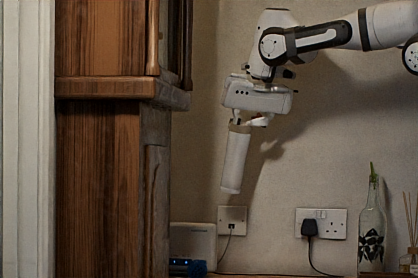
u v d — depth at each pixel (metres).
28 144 2.322
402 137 3.118
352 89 3.135
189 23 2.724
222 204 3.240
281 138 3.188
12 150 2.317
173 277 3.056
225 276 3.114
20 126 2.322
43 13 2.299
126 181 2.413
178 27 2.691
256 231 3.226
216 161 3.233
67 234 2.451
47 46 2.317
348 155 3.153
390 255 3.152
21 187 2.333
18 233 2.341
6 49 2.301
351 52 3.127
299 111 3.171
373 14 2.674
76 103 2.421
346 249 3.177
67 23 2.379
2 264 2.356
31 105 2.313
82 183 2.434
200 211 3.255
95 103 2.412
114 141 2.411
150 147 2.480
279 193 3.203
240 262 3.243
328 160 3.166
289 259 3.213
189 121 3.239
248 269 3.240
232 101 2.958
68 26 2.379
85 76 2.381
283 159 3.192
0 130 2.332
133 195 2.412
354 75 3.131
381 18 2.654
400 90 3.108
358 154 3.147
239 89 2.952
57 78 2.386
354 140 3.146
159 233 2.588
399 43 2.675
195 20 3.210
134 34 2.351
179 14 2.688
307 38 2.737
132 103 2.395
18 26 2.295
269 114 3.023
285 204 3.202
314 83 3.155
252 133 3.204
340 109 3.147
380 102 3.122
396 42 2.670
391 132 3.123
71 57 2.384
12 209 2.329
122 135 2.406
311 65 3.153
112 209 2.425
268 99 2.990
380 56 3.111
